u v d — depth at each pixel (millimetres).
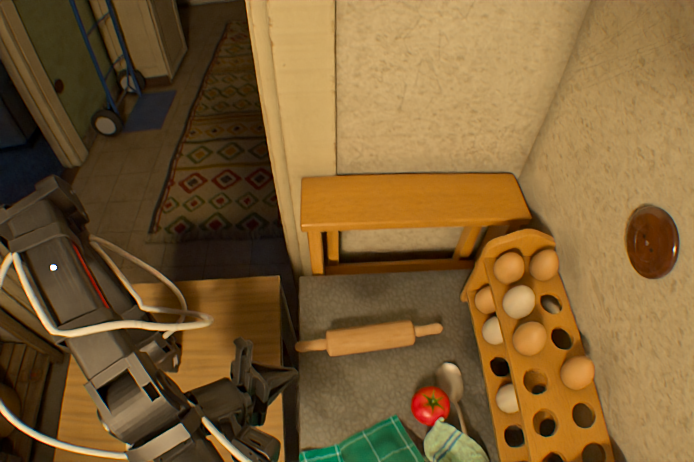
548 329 507
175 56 2458
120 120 2061
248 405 444
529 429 428
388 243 870
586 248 511
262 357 686
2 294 958
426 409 537
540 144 626
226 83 2445
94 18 1985
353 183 662
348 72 528
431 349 639
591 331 497
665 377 348
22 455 1023
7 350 1245
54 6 1585
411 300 692
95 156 2043
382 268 820
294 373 509
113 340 326
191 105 2300
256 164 1989
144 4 1972
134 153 2051
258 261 1652
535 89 557
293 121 577
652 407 363
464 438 526
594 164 482
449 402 551
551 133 587
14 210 323
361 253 895
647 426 367
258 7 441
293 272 1010
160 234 1717
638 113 384
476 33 483
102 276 463
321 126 588
